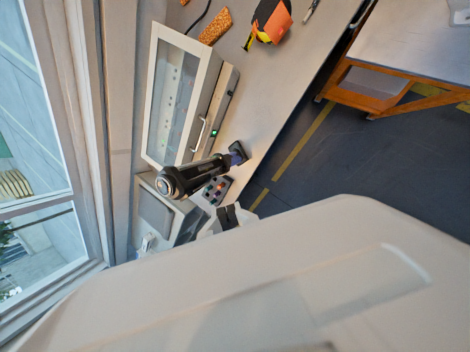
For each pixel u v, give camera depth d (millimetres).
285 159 1152
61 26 342
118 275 74
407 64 352
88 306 62
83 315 59
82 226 757
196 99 367
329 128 957
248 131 451
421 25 325
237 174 524
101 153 515
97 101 420
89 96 405
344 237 61
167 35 343
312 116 976
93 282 74
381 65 374
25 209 493
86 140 506
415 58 344
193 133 432
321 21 301
